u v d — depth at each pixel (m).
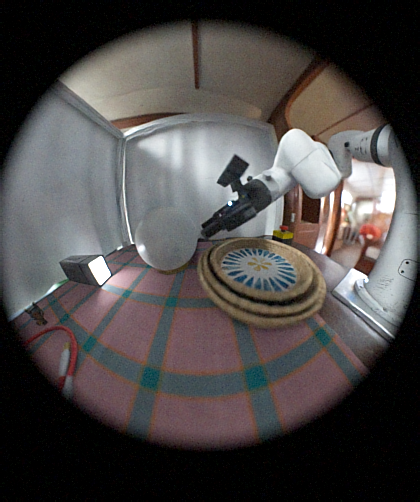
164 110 0.281
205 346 0.058
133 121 0.245
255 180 0.149
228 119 0.234
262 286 0.115
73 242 0.126
